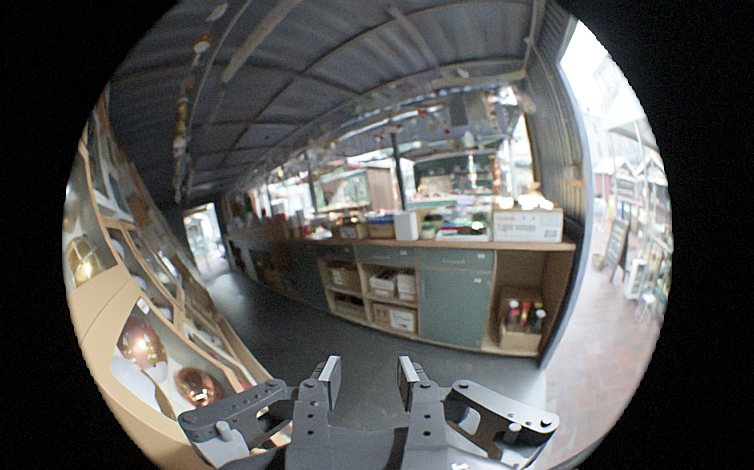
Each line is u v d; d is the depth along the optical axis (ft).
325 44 2.122
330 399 0.255
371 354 4.742
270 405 0.195
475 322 3.587
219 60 1.449
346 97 4.810
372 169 20.699
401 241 3.998
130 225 0.683
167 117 1.872
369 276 5.493
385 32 1.961
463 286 3.554
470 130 7.171
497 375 3.011
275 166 9.353
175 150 2.378
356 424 2.714
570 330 2.936
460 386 0.214
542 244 2.355
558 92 1.449
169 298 0.836
